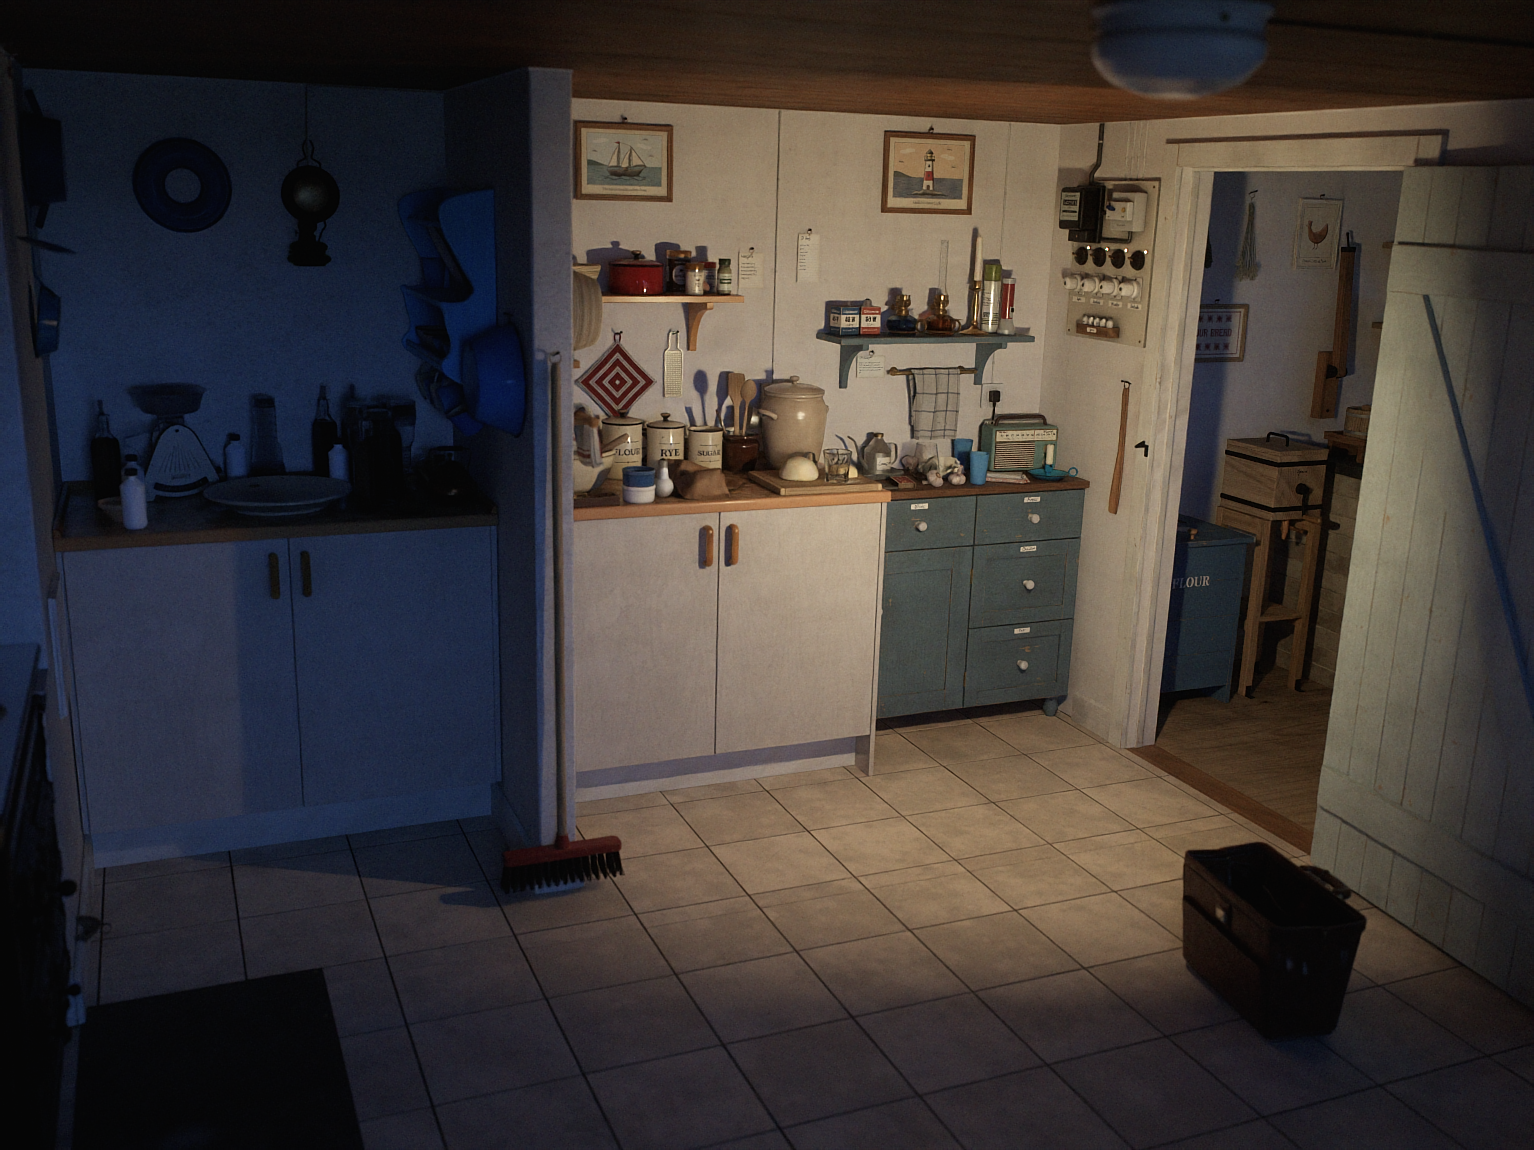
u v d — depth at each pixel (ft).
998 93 11.589
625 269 13.831
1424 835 11.471
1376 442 11.844
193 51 9.931
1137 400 14.977
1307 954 10.049
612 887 12.153
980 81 10.470
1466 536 10.901
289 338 13.291
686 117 14.217
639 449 14.030
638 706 13.436
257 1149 8.723
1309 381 18.108
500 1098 9.294
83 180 12.328
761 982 10.756
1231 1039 10.200
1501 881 10.744
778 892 12.154
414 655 12.480
